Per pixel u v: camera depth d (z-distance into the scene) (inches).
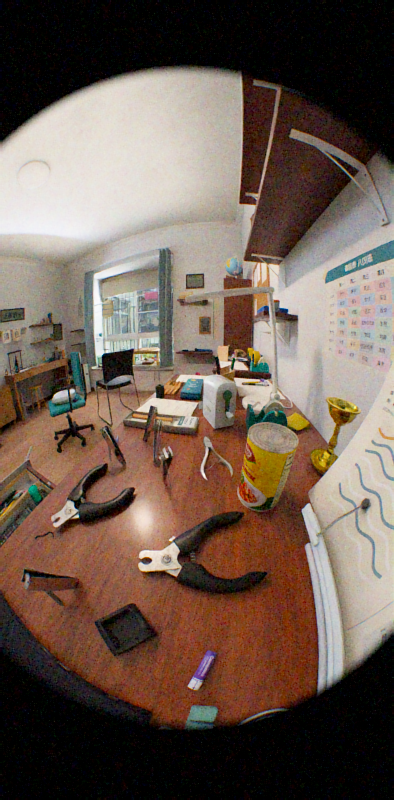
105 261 98.36
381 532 2.00
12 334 70.44
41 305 92.41
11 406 67.57
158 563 5.61
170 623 3.32
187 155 27.12
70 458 54.65
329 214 7.62
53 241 61.51
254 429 9.22
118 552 6.11
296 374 23.98
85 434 71.45
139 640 2.25
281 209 11.23
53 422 79.71
